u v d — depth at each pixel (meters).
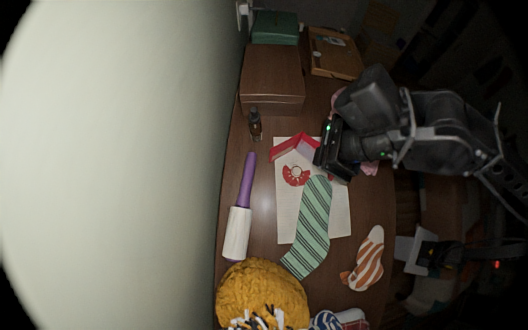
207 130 0.318
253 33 0.414
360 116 0.150
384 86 0.116
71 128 0.053
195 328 0.205
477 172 0.068
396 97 0.125
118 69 0.084
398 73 1.696
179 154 0.213
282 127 0.401
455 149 0.072
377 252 0.300
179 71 0.180
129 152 0.116
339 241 0.318
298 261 0.304
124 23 0.069
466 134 0.061
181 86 0.193
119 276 0.084
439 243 0.286
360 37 1.161
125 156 0.111
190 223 0.253
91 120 0.070
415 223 1.085
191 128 0.244
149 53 0.115
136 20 0.080
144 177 0.139
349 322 0.216
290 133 0.396
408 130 0.114
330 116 0.389
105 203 0.086
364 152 0.203
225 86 0.409
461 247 0.174
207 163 0.333
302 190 0.354
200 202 0.301
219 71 0.341
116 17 0.058
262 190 0.355
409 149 0.118
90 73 0.058
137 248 0.118
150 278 0.127
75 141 0.058
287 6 1.071
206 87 0.282
